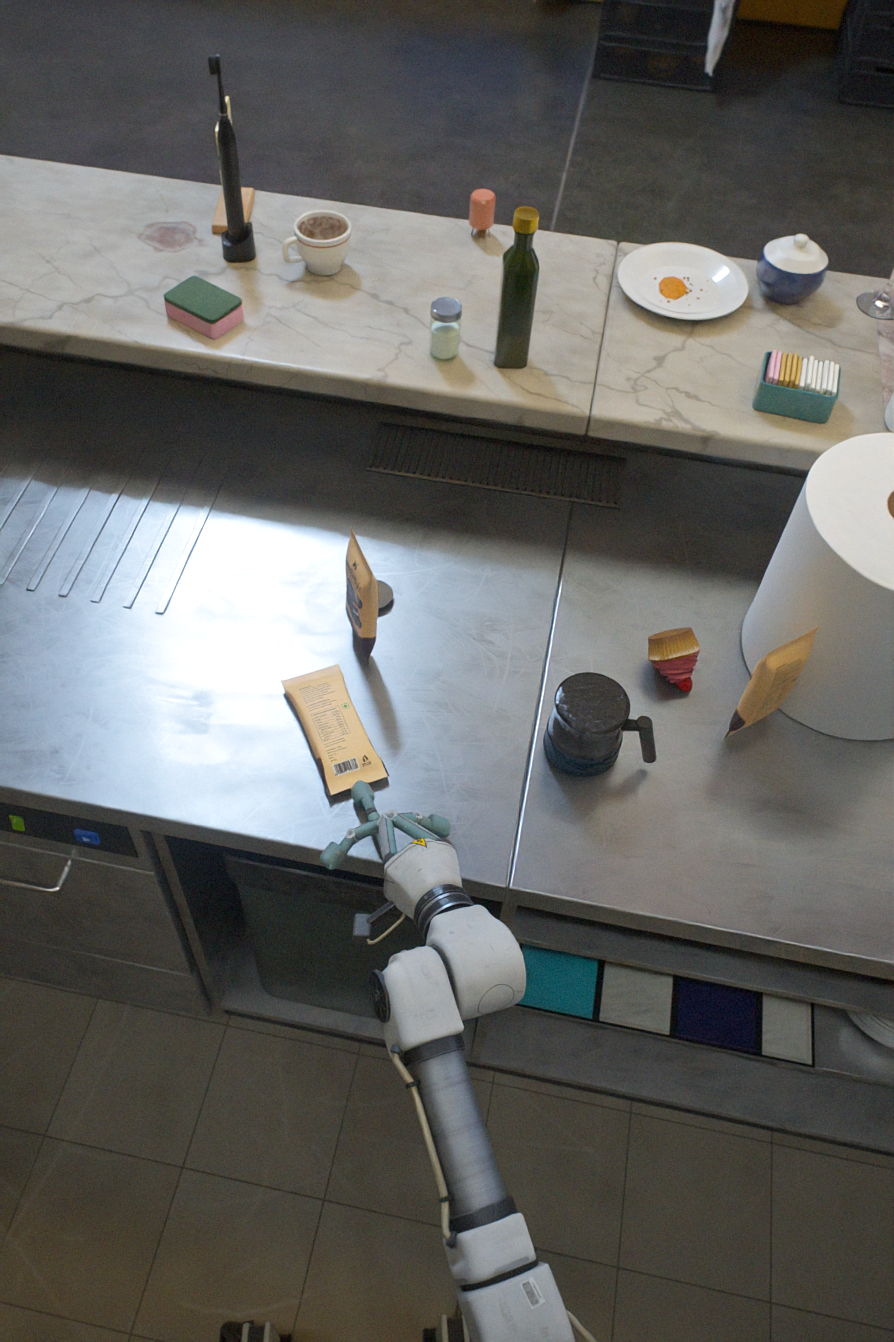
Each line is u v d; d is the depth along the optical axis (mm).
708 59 3986
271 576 1467
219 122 1444
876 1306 1761
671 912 1191
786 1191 1861
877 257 3590
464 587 1466
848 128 4109
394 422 1663
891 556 1158
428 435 1642
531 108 4125
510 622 1432
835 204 3780
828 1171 1883
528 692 1364
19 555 1473
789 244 1531
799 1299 1764
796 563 1236
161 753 1293
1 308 1509
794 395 1392
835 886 1216
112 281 1555
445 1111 923
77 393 1680
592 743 1229
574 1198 1844
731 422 1412
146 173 3760
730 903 1200
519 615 1439
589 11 4654
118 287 1546
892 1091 1830
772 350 1506
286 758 1295
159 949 1681
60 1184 1832
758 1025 1626
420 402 1452
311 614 1429
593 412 1417
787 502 1585
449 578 1475
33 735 1303
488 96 4171
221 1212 1814
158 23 4456
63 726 1312
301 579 1465
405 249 1626
